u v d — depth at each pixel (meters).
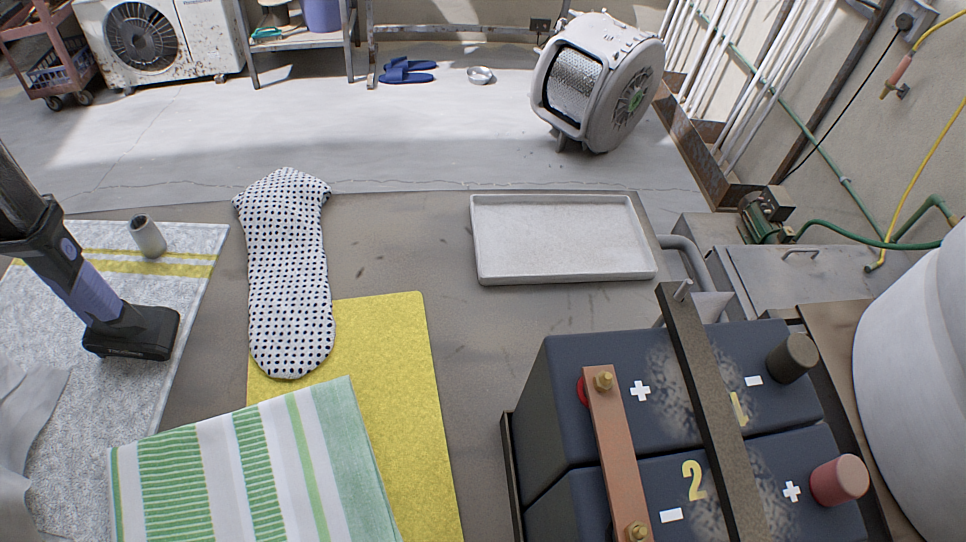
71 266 0.298
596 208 0.562
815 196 1.493
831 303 0.803
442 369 0.431
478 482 0.373
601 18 1.625
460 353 0.442
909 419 0.547
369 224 0.525
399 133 1.913
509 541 0.347
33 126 1.863
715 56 2.004
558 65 1.665
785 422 0.248
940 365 0.511
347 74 2.077
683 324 0.271
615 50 1.501
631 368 0.263
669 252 1.651
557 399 0.250
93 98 2.007
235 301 0.452
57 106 1.910
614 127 1.794
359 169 1.767
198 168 1.722
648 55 1.592
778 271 0.964
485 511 0.360
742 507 0.208
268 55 2.264
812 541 0.206
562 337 0.271
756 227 1.489
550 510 0.261
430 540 0.339
